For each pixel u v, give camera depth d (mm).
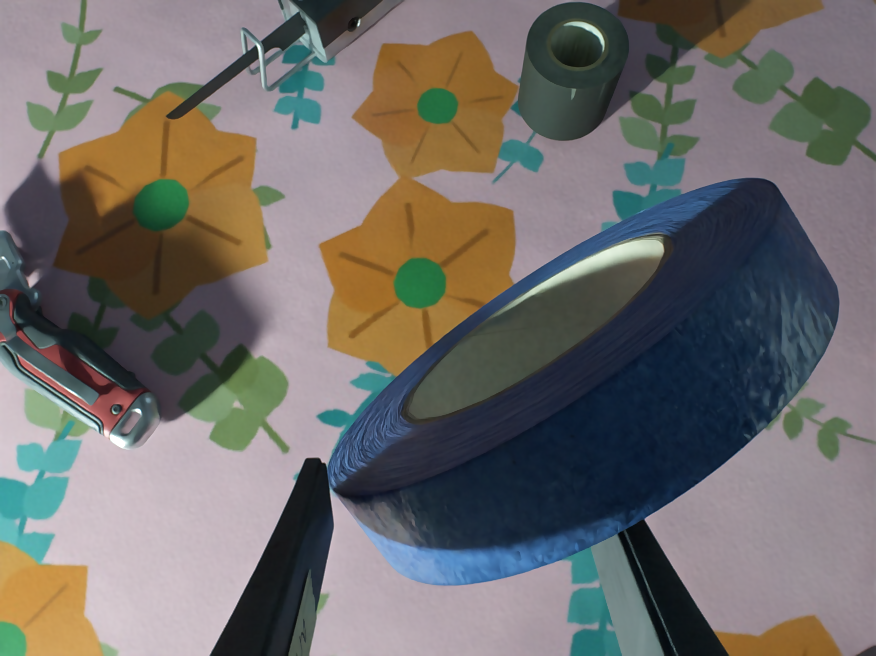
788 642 290
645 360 105
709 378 107
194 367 333
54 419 329
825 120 355
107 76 380
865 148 350
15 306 324
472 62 373
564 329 206
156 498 317
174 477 320
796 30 370
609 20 321
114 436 308
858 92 358
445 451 122
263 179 359
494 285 338
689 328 106
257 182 359
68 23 391
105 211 358
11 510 319
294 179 358
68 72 382
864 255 335
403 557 135
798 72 363
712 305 108
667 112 360
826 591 295
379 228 349
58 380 311
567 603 298
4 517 318
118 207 358
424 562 130
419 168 357
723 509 306
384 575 304
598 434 106
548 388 118
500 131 361
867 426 313
